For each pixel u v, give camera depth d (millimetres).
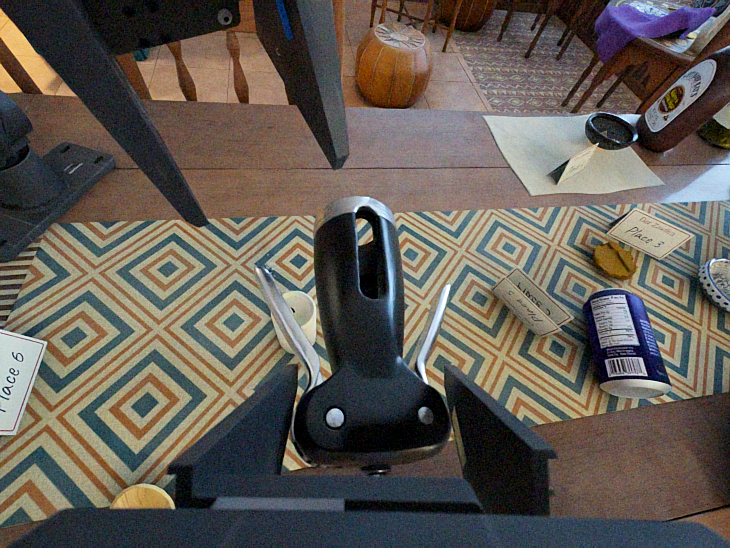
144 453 280
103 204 409
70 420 285
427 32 2494
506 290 385
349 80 1999
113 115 91
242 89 619
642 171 604
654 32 1488
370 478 60
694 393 380
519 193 528
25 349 295
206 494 56
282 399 111
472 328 385
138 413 295
